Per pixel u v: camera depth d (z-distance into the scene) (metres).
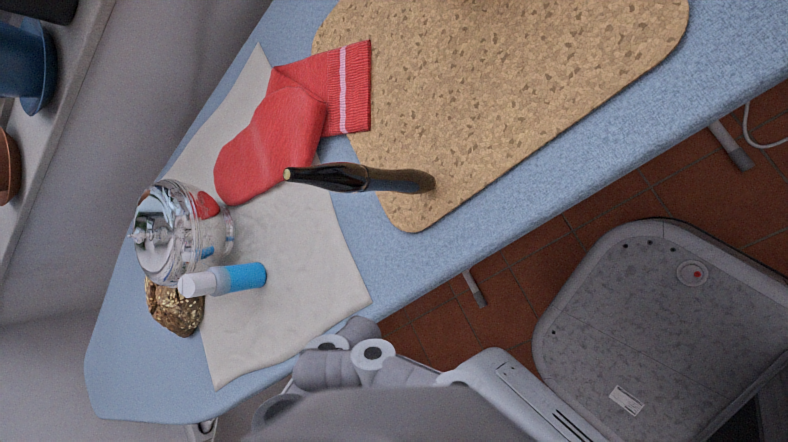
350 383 0.128
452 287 1.373
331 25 0.394
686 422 0.802
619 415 0.870
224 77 0.508
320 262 0.424
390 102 0.358
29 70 0.502
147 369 0.675
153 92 0.589
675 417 0.812
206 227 0.455
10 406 0.925
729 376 0.760
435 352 1.424
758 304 0.731
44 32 0.501
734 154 0.913
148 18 0.493
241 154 0.485
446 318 1.392
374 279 0.384
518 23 0.290
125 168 0.699
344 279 0.405
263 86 0.463
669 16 0.239
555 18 0.275
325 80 0.394
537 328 0.968
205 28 0.537
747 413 0.696
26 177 0.620
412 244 0.357
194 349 0.583
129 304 0.703
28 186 0.617
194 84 0.608
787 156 0.882
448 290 1.382
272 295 0.473
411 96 0.345
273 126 0.426
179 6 0.497
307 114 0.390
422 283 0.353
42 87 0.522
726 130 0.927
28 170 0.613
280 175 0.439
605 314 0.877
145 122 0.631
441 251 0.340
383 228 0.375
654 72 0.248
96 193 0.723
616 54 0.256
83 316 1.102
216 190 0.519
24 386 0.957
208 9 0.516
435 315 1.417
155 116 0.629
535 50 0.284
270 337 0.478
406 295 0.365
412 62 0.343
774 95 0.889
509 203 0.305
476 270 1.319
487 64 0.305
